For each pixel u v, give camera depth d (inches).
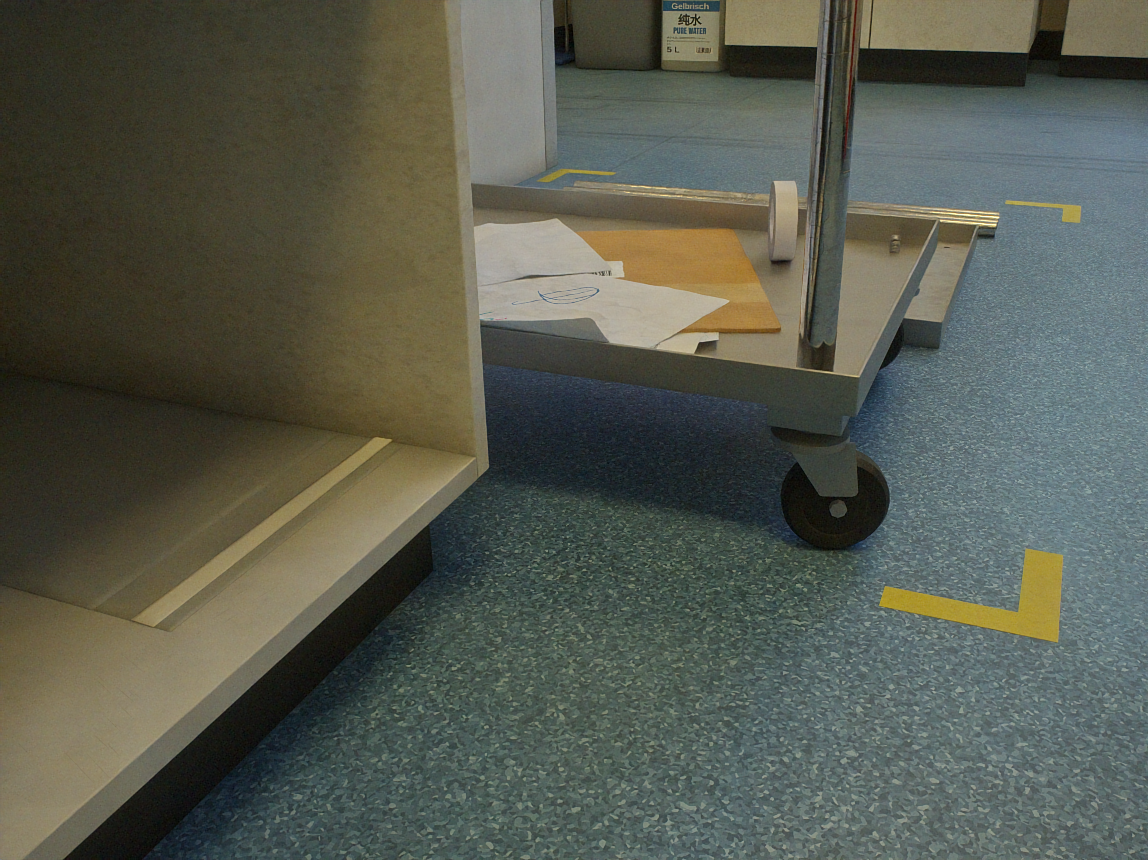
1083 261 54.88
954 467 34.76
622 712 24.40
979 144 83.28
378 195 25.02
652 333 32.28
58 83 27.60
